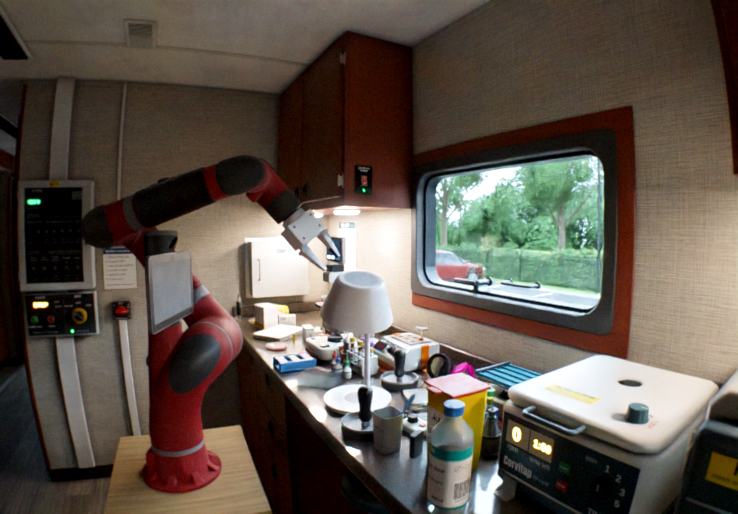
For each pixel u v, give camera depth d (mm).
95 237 841
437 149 1519
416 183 1641
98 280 1834
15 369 3166
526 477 633
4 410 2328
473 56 1323
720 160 674
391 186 1623
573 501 543
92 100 1754
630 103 851
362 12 1345
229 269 2184
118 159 1841
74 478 1748
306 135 1817
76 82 1699
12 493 1477
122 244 951
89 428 1808
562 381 705
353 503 1092
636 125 844
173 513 729
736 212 652
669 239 791
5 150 2921
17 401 2523
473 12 1300
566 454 564
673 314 782
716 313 693
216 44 1544
